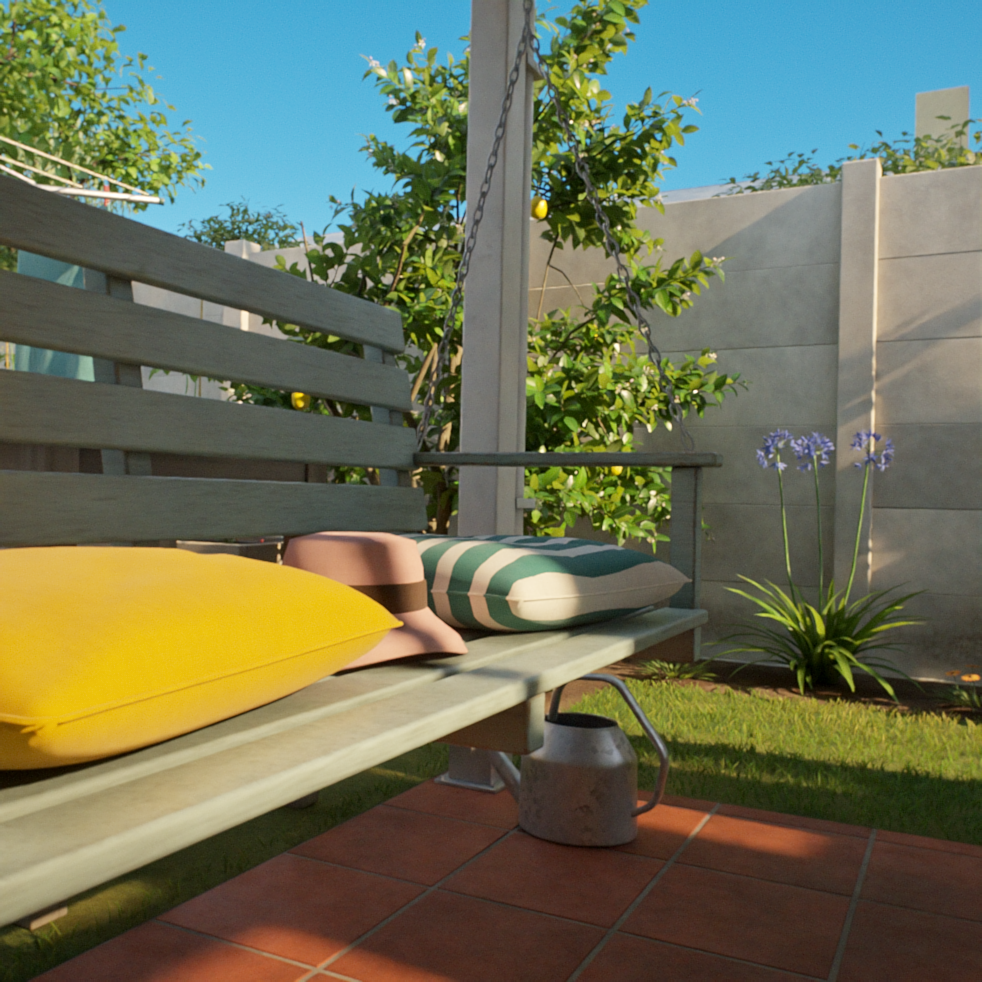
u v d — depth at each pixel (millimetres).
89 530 1014
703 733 2571
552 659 951
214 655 587
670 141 3077
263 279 1350
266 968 1241
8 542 928
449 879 1546
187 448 1163
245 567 719
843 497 3564
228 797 503
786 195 3721
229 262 1290
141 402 1109
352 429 1490
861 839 1779
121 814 467
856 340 3553
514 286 2096
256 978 1215
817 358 3657
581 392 2792
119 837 439
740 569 3772
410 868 1587
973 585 3405
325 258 3033
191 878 1516
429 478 3243
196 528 1155
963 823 1863
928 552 3472
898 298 3531
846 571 3555
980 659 3390
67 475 1001
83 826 449
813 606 3649
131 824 453
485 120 2066
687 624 1325
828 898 1506
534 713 876
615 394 2708
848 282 3569
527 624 1092
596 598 1173
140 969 1231
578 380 2852
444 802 1935
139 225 1151
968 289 3427
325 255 3014
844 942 1360
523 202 2170
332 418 1447
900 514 3516
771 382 3733
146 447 1106
